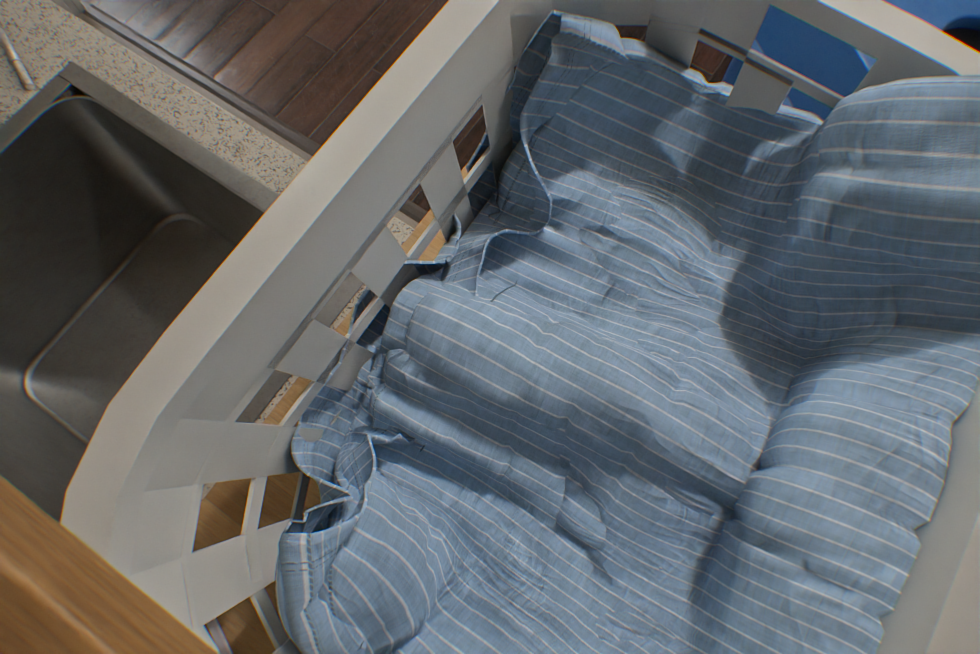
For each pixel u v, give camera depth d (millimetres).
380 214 329
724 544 338
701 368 372
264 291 275
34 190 741
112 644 105
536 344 372
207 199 789
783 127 398
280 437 354
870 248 317
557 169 416
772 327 388
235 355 280
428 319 376
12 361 848
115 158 809
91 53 725
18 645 102
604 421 356
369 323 383
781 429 329
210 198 772
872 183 302
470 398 381
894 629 252
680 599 353
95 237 859
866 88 322
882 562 263
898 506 270
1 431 710
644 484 358
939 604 240
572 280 428
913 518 270
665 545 361
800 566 282
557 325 379
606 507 371
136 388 256
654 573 363
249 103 1769
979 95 274
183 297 917
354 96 1786
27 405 838
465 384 370
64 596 108
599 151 424
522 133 377
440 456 410
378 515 358
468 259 406
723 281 412
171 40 1833
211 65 1809
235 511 489
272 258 275
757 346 391
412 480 404
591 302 421
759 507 309
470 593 387
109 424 251
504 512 404
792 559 287
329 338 349
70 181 776
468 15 318
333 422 411
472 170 404
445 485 406
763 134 407
